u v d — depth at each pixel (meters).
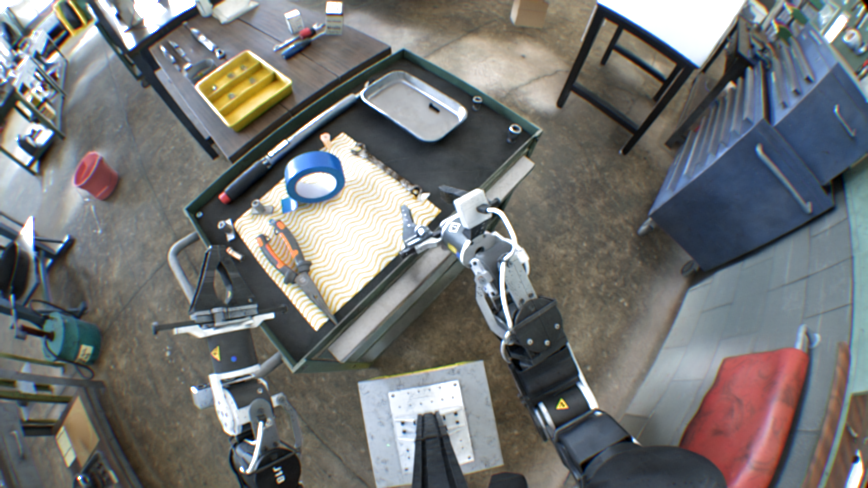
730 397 0.582
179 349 1.267
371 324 0.525
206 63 0.768
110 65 2.379
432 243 0.441
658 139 1.794
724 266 1.167
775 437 0.365
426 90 0.683
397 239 0.570
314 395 1.223
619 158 1.709
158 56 0.859
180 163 1.697
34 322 0.957
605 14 1.163
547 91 1.911
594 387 1.228
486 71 1.971
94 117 1.997
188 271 1.422
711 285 1.196
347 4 2.387
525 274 0.352
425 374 0.833
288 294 0.530
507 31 2.199
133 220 1.542
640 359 1.266
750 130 0.712
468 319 1.355
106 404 1.113
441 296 1.393
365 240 0.569
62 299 1.321
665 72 2.139
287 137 0.666
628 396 1.203
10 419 0.445
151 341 1.272
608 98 1.922
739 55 0.972
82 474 0.734
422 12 2.298
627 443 0.208
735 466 0.408
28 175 1.789
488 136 0.664
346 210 0.592
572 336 1.320
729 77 1.114
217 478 1.045
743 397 0.537
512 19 2.271
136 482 0.889
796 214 0.697
